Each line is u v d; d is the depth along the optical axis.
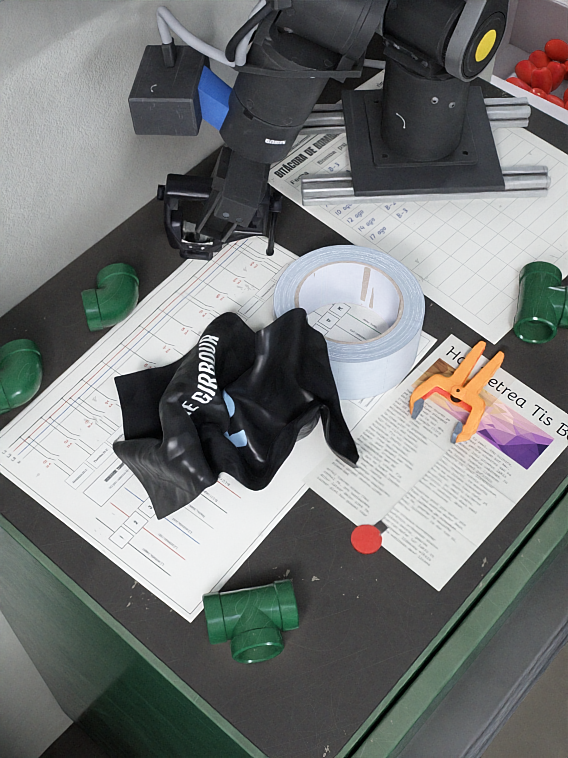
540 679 1.554
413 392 0.778
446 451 0.762
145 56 0.742
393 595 0.701
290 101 0.703
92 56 0.752
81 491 0.745
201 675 0.670
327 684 0.667
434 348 0.815
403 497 0.741
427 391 0.776
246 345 0.787
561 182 0.915
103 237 0.885
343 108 0.930
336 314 0.833
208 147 0.938
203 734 0.719
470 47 0.774
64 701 1.323
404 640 0.683
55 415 0.781
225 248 0.872
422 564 0.713
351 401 0.787
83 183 0.828
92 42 0.744
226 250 0.871
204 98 0.727
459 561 0.714
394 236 0.880
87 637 0.798
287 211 0.896
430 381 0.781
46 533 0.727
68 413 0.782
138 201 0.901
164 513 0.726
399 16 0.794
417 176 0.882
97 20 0.735
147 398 0.760
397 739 0.658
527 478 0.750
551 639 0.756
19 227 0.798
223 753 0.714
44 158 0.775
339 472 0.753
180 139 0.897
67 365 0.806
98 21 0.736
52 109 0.751
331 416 0.769
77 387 0.795
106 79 0.778
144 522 0.731
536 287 0.808
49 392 0.792
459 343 0.817
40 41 0.704
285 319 0.734
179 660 0.676
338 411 0.725
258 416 0.766
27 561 0.755
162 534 0.726
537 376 0.800
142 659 0.688
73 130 0.782
